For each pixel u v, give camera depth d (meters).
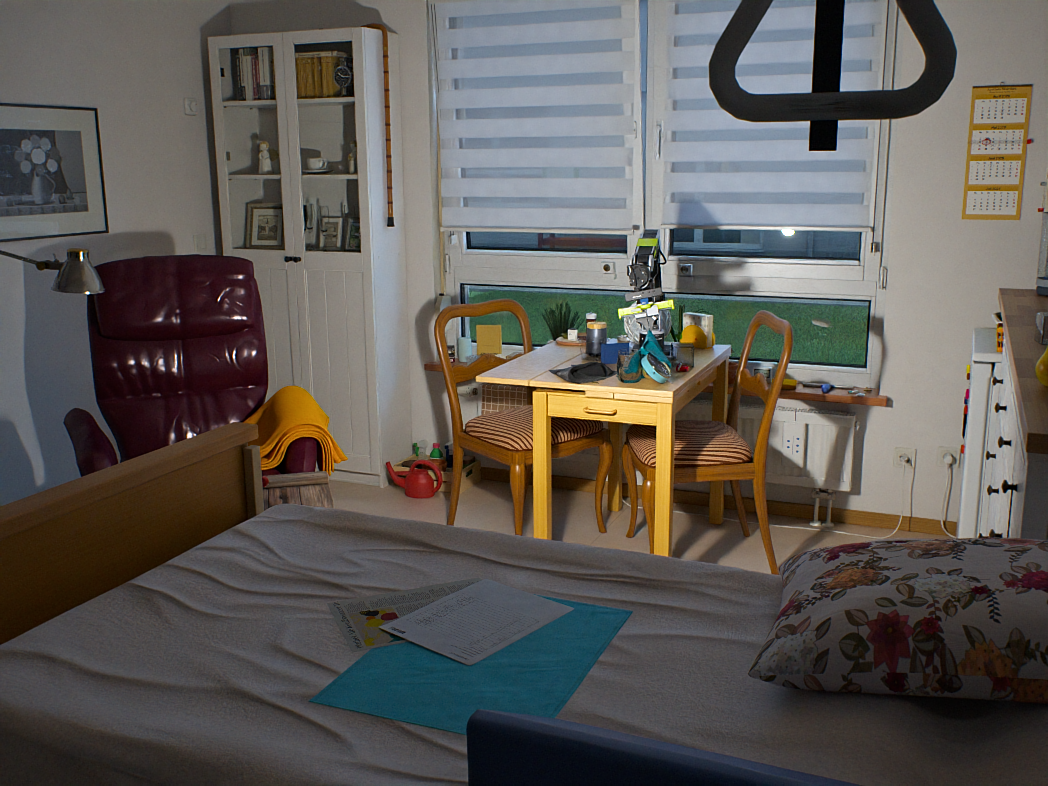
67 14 4.051
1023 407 2.039
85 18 4.134
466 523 4.294
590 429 3.995
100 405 3.705
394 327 4.753
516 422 3.935
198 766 1.356
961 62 3.762
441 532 2.184
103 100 4.249
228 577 1.988
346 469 4.801
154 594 1.883
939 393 4.020
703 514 4.376
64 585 1.945
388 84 4.485
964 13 3.728
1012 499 2.252
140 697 1.563
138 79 4.417
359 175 4.462
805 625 1.542
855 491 4.223
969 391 3.615
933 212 3.899
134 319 3.667
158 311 3.702
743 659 1.665
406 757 1.398
